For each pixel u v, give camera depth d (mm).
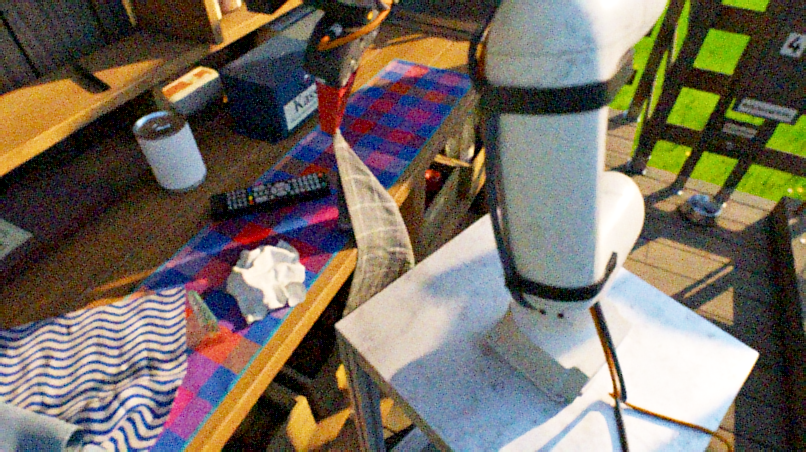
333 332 1088
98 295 610
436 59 1108
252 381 527
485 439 529
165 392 501
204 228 699
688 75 1867
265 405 919
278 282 624
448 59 1109
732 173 1995
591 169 283
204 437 482
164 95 783
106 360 541
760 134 1817
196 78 886
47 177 748
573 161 280
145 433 478
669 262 1841
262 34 1061
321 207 734
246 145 853
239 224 706
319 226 704
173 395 498
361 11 468
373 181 682
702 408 555
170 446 474
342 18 471
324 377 886
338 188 689
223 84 831
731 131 1860
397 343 617
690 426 535
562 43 244
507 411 553
